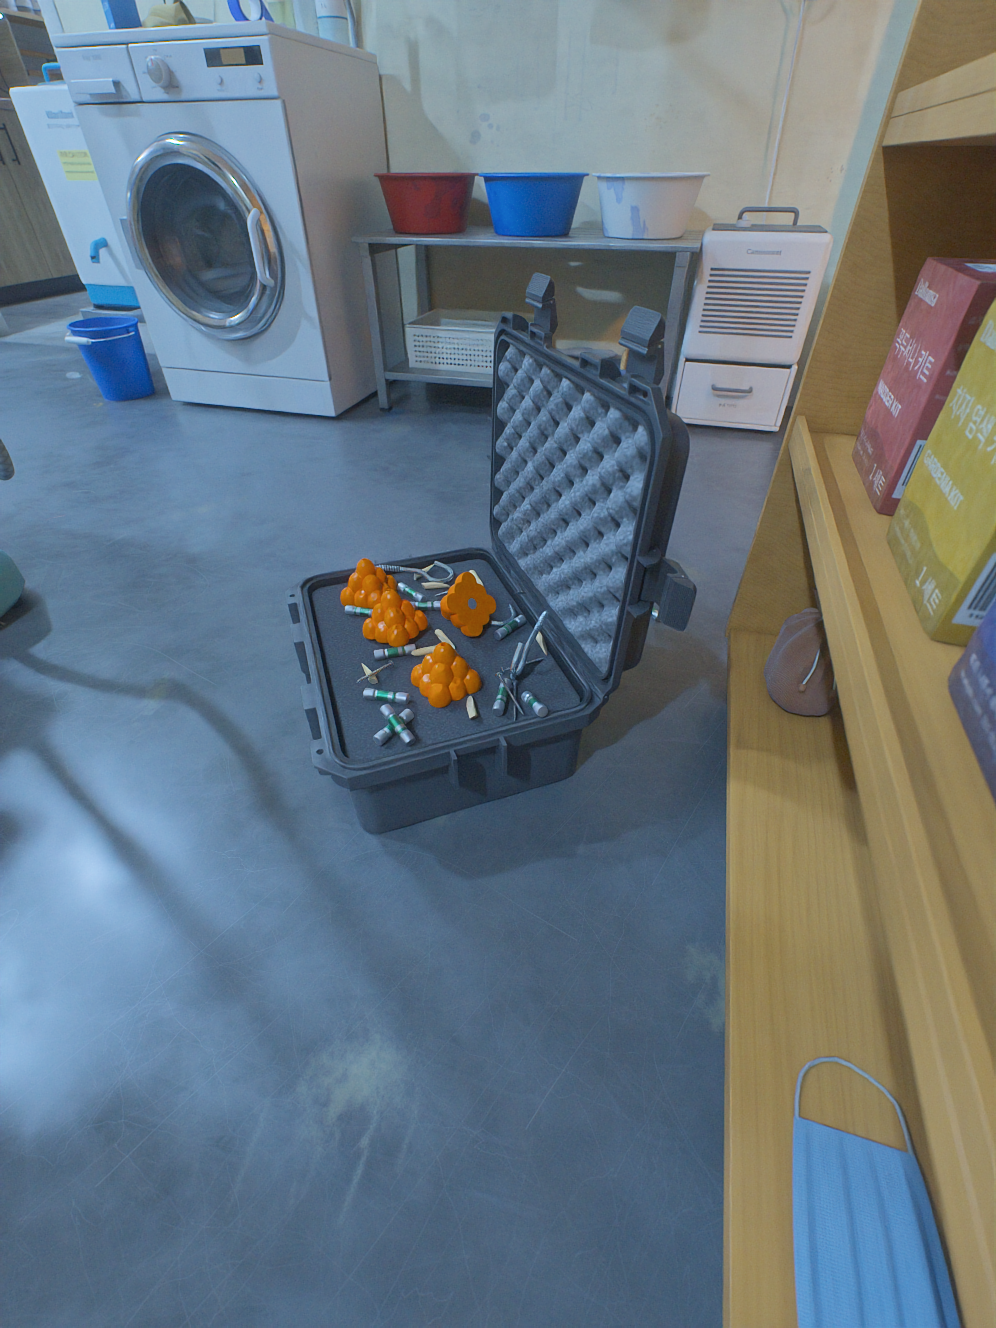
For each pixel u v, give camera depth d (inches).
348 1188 18.20
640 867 26.46
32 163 131.63
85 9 72.43
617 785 29.96
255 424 71.74
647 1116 19.55
